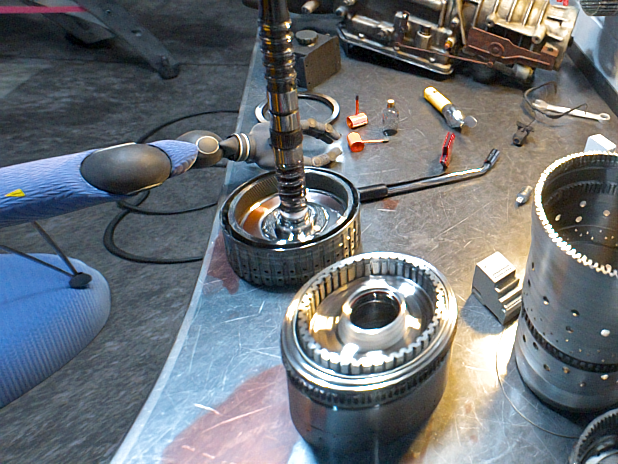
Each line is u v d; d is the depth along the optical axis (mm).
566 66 1969
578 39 1987
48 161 878
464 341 913
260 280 908
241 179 1118
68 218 2012
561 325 728
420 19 1594
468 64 1805
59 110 2473
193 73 2896
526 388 865
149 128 2460
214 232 989
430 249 1071
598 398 816
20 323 1547
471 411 813
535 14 1637
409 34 1604
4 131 2334
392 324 727
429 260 1047
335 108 1384
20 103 2480
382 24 1597
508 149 1428
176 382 775
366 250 1033
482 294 975
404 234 1090
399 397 701
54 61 2763
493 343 922
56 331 1578
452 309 776
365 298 771
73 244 1928
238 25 3463
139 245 1942
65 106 2500
